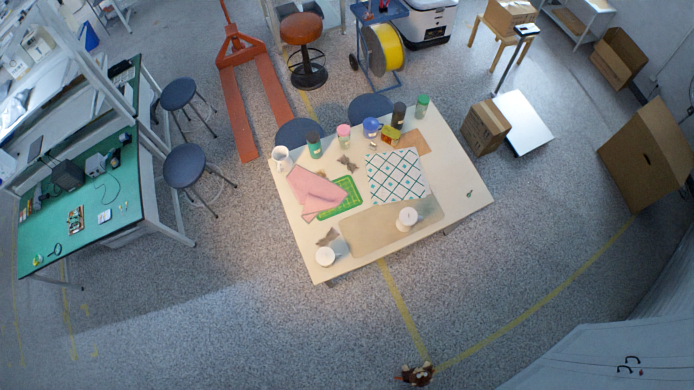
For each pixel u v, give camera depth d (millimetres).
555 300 1888
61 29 983
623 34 2500
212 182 2403
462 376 1729
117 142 1688
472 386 1689
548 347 1739
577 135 2489
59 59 1060
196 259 2140
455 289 1998
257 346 1876
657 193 1735
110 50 3363
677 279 1486
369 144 1642
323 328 1928
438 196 1508
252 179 2401
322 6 3099
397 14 2106
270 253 2155
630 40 2432
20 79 1102
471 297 1965
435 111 1721
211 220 2268
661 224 2024
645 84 2498
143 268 2104
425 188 1521
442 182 1539
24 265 1316
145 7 3762
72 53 1069
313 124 2054
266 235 2211
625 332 1111
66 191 1517
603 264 1954
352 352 1853
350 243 1424
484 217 2205
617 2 2366
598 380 919
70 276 1890
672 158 1556
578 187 2263
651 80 2356
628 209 2134
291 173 1584
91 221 1459
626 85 2727
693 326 599
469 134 2393
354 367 1807
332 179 1566
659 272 1824
